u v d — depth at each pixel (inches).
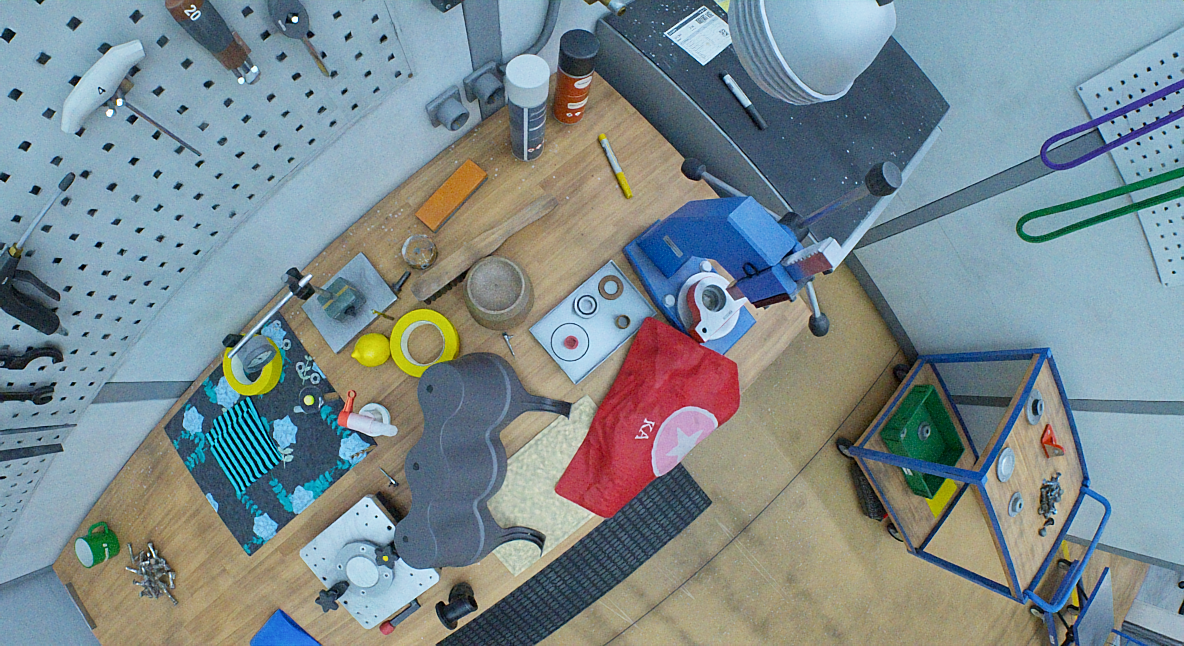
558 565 63.97
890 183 12.69
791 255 18.73
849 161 28.47
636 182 32.26
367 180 28.91
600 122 32.64
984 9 22.13
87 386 19.58
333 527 27.78
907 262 54.20
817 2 5.84
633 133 32.57
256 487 30.38
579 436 30.74
